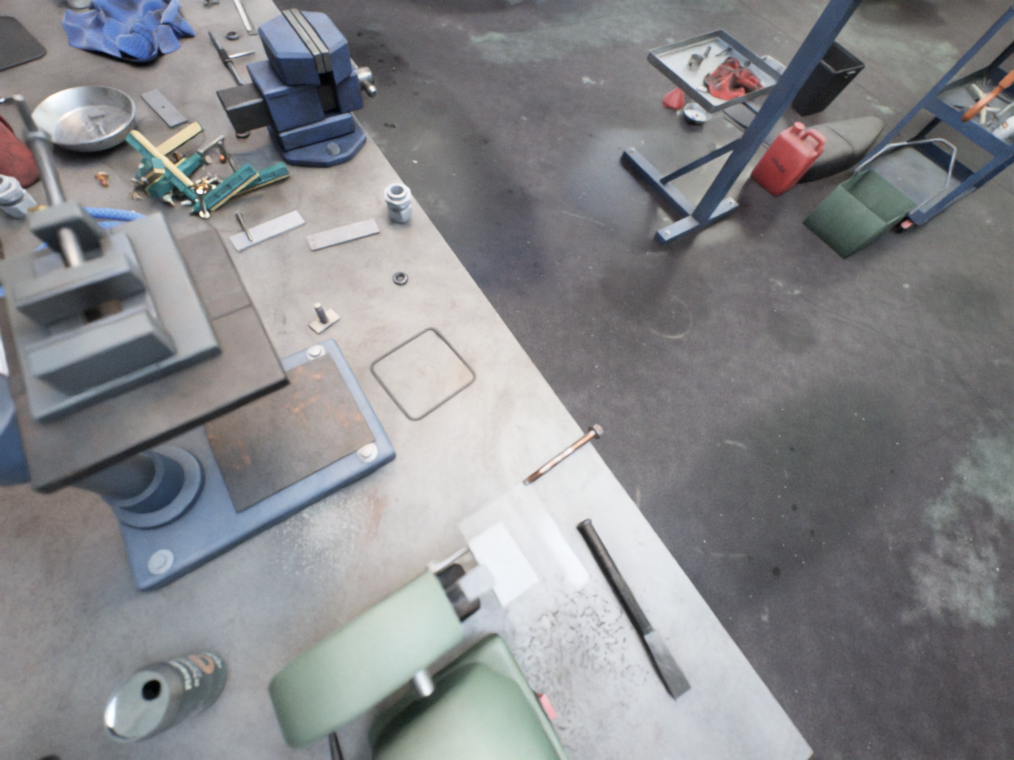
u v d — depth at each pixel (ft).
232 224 2.259
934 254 6.837
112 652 1.441
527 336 5.463
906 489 5.042
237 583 1.561
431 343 2.064
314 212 2.347
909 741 3.959
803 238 6.714
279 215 2.315
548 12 8.922
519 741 0.956
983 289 6.600
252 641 1.490
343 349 2.006
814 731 3.923
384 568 1.627
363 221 2.330
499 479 1.813
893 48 9.645
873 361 5.806
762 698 1.559
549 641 1.574
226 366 1.000
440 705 0.974
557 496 1.805
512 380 2.019
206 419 0.968
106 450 0.896
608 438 4.968
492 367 2.039
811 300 6.175
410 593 0.935
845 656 4.215
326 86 2.328
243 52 2.890
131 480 1.341
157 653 1.451
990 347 6.108
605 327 5.636
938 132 8.353
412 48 7.922
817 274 6.408
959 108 6.078
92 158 2.365
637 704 1.516
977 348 6.078
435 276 2.237
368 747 1.397
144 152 2.157
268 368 1.008
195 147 2.473
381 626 0.891
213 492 1.588
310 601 1.558
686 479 4.843
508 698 1.017
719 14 9.569
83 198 2.242
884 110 8.511
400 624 0.899
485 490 1.787
